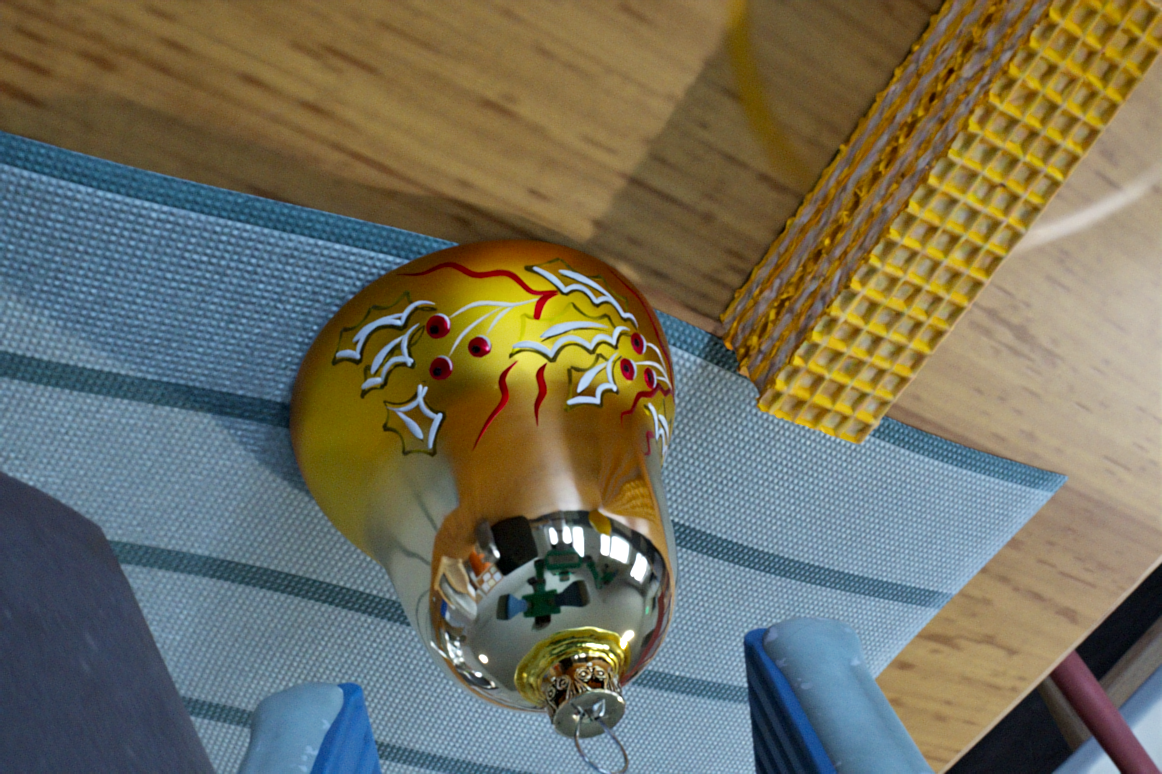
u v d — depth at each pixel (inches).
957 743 15.53
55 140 8.78
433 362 9.50
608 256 10.39
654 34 9.40
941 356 11.82
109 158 8.96
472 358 9.49
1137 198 11.32
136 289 9.54
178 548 11.01
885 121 9.93
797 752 6.21
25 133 8.70
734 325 10.75
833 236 10.16
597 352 9.77
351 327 9.82
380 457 9.57
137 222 9.24
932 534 13.12
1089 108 9.38
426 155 9.53
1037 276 11.56
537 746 13.58
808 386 10.31
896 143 9.80
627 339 10.01
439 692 12.76
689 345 11.03
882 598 13.50
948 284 10.04
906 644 14.06
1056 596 14.32
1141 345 12.39
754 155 10.17
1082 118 9.41
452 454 9.19
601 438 9.33
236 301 9.80
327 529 11.27
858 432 10.72
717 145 10.05
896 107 9.87
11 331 9.48
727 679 13.65
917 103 9.73
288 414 10.49
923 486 12.69
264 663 12.01
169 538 10.93
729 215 10.43
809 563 12.92
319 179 9.44
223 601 11.46
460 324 9.58
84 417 10.05
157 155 9.03
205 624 11.57
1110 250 11.59
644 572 8.91
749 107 9.90
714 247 10.57
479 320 9.58
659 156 9.99
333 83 9.05
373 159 9.45
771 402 10.29
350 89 9.11
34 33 8.32
